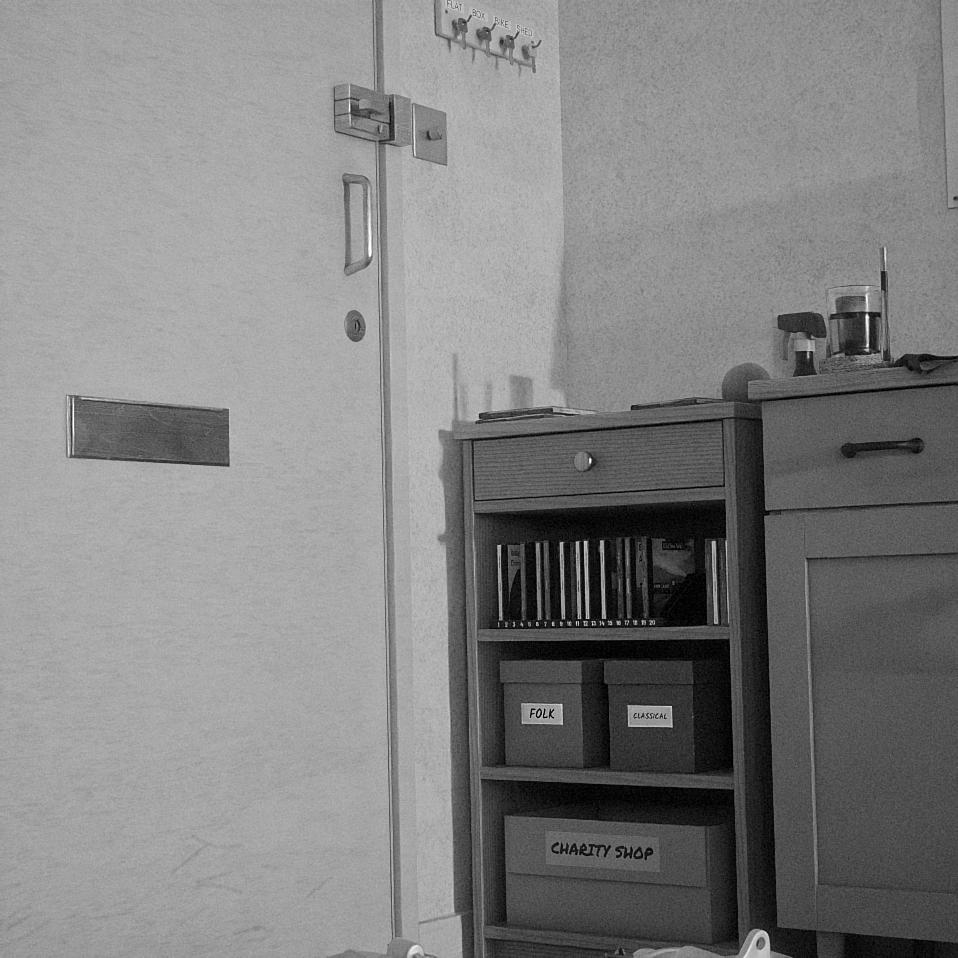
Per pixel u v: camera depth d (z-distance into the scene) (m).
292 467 2.883
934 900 2.594
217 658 2.742
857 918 2.657
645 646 3.311
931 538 2.612
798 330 3.102
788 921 2.717
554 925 3.041
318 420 2.934
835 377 2.688
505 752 3.121
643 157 3.380
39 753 2.485
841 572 2.695
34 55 2.537
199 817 2.699
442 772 3.124
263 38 2.882
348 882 2.934
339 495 2.963
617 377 3.397
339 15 3.020
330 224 2.978
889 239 3.109
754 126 3.256
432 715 3.111
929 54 3.079
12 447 2.476
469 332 3.239
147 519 2.651
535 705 3.089
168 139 2.719
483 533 3.144
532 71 3.364
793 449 2.735
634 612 2.974
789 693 2.727
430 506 3.134
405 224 3.121
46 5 2.557
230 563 2.772
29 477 2.495
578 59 3.464
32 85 2.532
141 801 2.616
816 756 2.709
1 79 2.492
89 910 2.536
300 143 2.934
